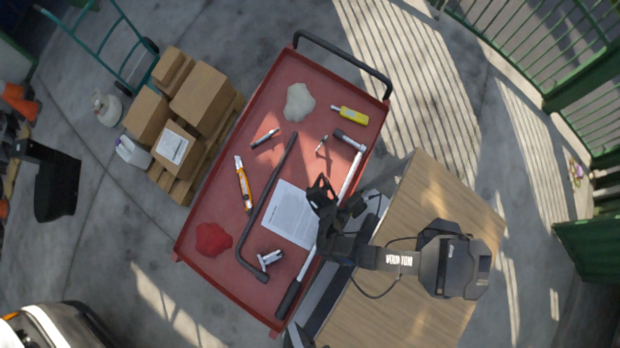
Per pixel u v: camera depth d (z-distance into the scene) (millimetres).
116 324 1480
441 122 1776
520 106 1812
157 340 1472
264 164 844
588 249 1231
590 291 1406
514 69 1889
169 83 1492
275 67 902
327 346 550
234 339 1493
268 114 879
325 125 869
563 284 1467
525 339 1400
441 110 1795
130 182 1706
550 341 1361
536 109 1809
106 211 1660
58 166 1421
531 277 1512
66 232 1616
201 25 1969
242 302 753
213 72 1479
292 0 2002
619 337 1051
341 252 509
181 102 1444
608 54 870
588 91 1215
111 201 1676
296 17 1962
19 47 1607
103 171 1725
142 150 1466
